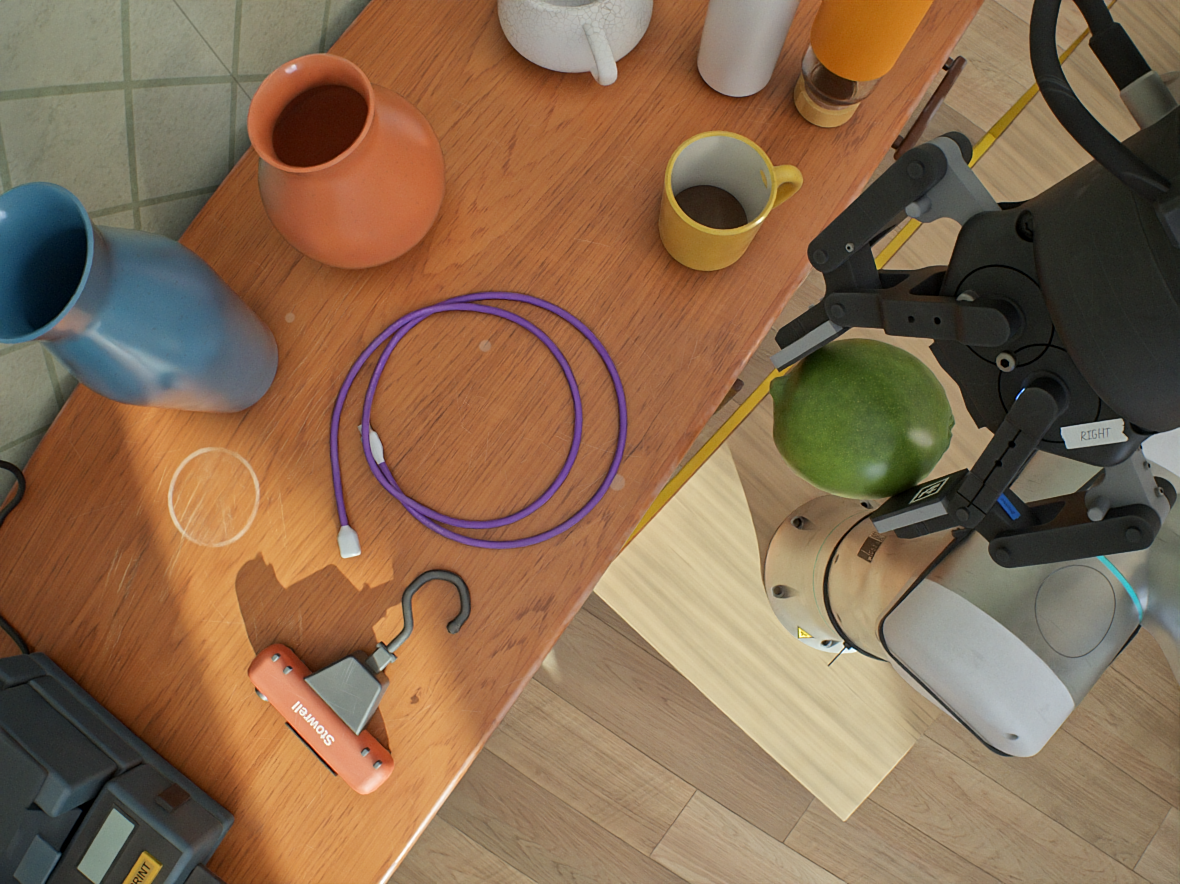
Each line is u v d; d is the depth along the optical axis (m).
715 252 0.604
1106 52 0.176
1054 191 0.199
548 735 1.395
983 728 0.419
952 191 0.227
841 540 0.648
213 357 0.508
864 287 0.269
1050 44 0.168
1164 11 0.897
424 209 0.572
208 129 0.642
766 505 0.820
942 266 0.263
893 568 0.504
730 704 0.797
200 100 0.611
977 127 1.533
